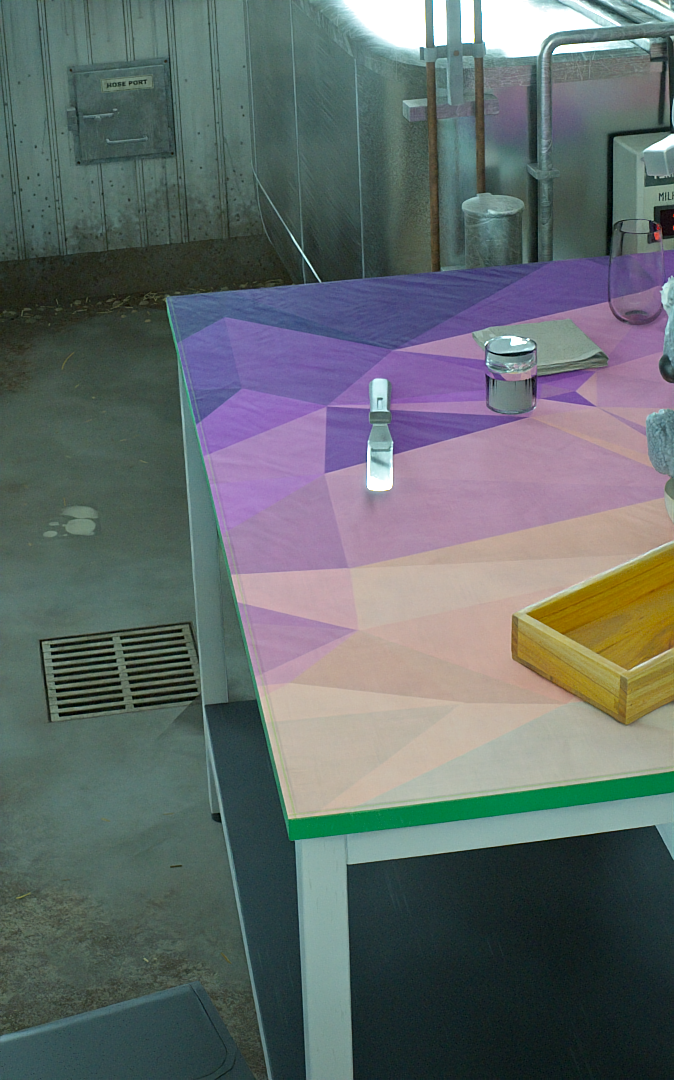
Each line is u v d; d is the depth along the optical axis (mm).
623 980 2216
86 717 3312
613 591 1750
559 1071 2077
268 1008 2223
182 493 4159
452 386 2337
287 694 1683
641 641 1701
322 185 3745
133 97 5248
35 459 4388
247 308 2658
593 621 1743
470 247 2931
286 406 2314
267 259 5480
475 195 3068
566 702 1634
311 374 2407
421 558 1912
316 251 3895
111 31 5203
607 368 2355
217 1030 1822
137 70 5224
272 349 2500
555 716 1614
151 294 5435
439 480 2084
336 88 3494
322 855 1528
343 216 3560
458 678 1687
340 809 1509
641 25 2948
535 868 2444
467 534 1955
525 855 2473
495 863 2463
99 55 5221
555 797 1518
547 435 2176
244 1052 2465
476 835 1535
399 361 2428
